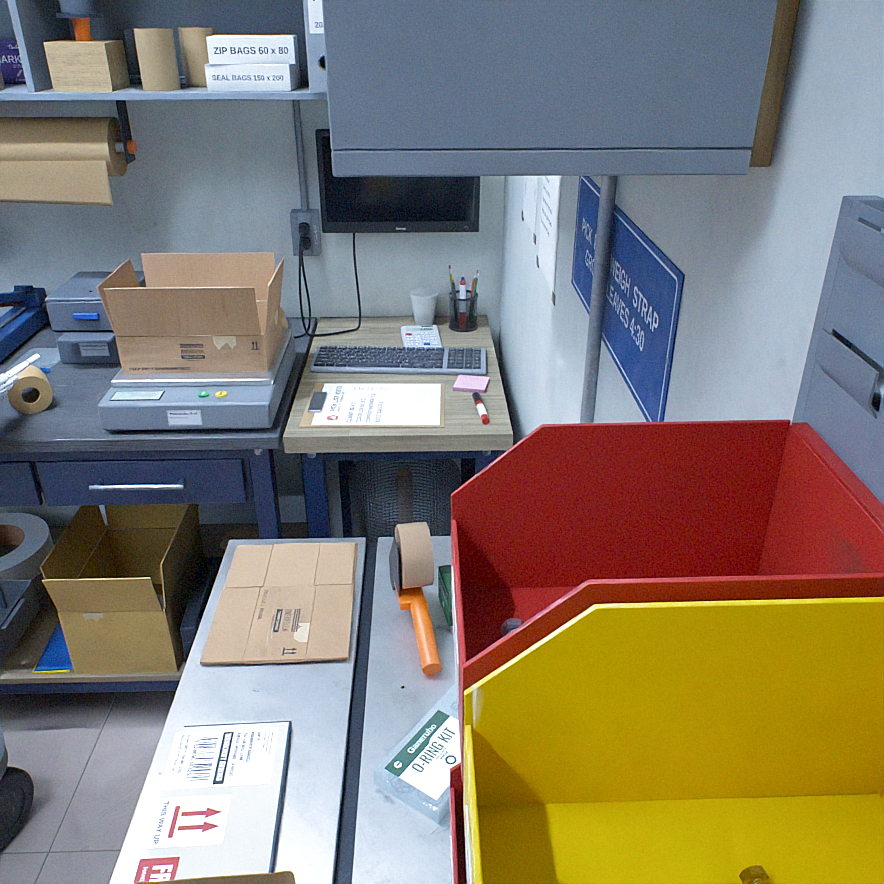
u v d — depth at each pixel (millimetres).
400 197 2139
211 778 1137
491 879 333
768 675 331
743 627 318
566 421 1322
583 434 449
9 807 1870
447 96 485
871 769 360
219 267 1940
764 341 552
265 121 2149
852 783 364
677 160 506
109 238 2281
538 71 480
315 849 1056
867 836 349
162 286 1953
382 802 1119
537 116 491
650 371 823
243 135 2164
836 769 359
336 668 1343
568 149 502
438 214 2163
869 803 363
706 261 662
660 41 474
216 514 2723
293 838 1070
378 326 2327
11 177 1941
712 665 327
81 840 1896
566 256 1302
